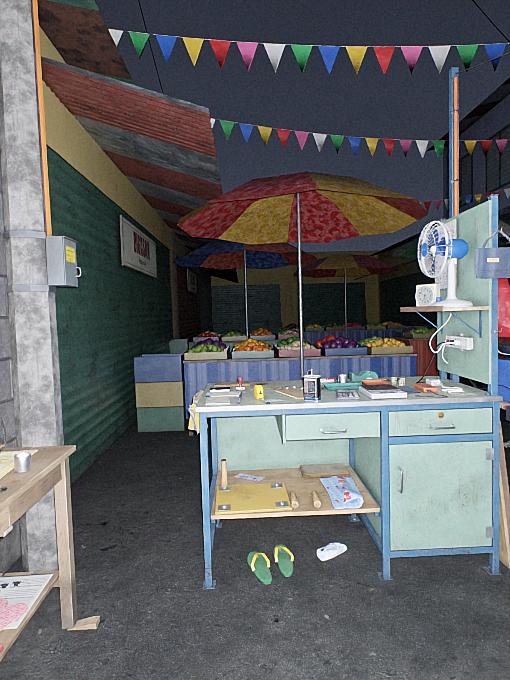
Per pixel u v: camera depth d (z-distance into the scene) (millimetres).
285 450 2545
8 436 2158
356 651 1559
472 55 3354
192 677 1467
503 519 2003
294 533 2402
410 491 1948
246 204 4585
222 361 4336
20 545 2250
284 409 1904
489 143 5380
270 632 1664
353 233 5068
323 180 3392
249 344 4526
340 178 3580
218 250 6128
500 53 3346
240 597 1874
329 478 2333
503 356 6592
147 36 3428
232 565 2113
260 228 5050
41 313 2046
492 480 1961
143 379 4506
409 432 1933
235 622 1723
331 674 1464
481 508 1965
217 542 2330
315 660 1524
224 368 4337
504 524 2004
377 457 2072
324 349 4424
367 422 1924
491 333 1932
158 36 3427
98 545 2333
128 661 1543
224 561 2149
